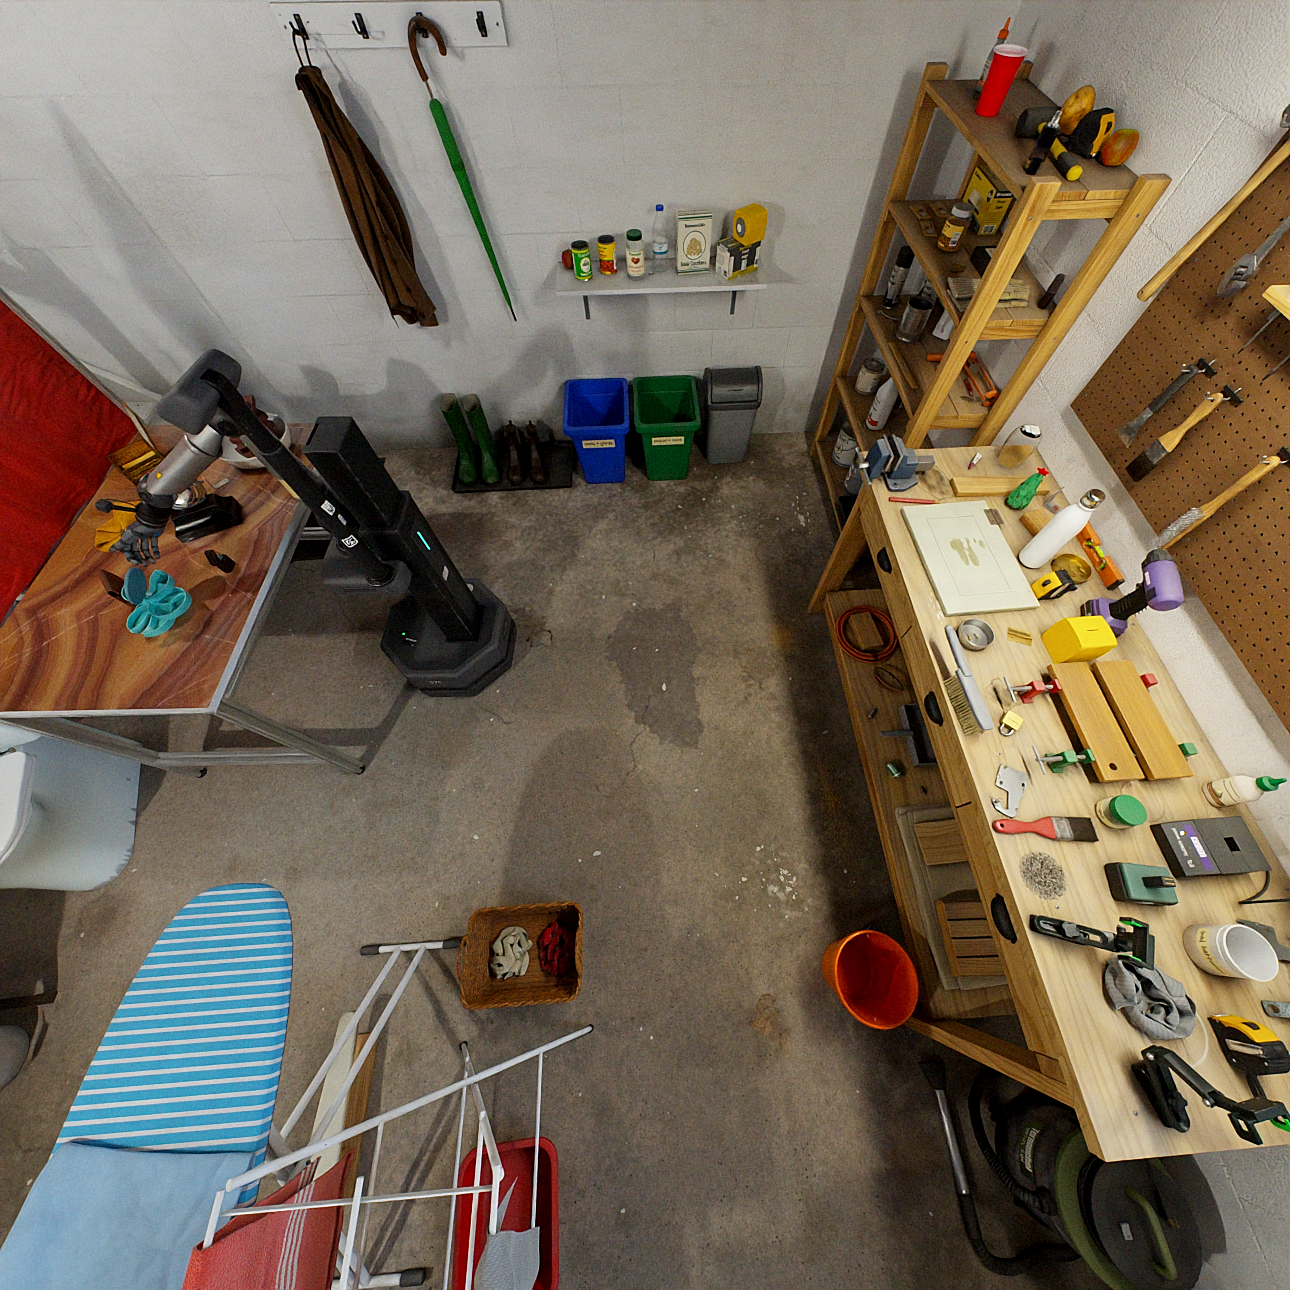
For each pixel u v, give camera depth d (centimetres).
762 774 204.9
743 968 173.5
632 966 173.6
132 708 134.4
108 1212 81.5
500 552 258.0
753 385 249.3
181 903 182.3
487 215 199.3
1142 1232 114.1
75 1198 82.0
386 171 185.8
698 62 167.1
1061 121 130.7
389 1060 161.4
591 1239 142.7
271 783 202.6
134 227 195.3
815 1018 166.9
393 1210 145.3
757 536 263.6
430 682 201.6
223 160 180.2
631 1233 143.3
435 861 189.1
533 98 171.9
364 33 155.6
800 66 169.5
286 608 241.7
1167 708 121.9
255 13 152.2
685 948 176.2
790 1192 147.4
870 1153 151.4
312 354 242.4
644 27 159.7
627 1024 166.0
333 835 193.4
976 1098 152.1
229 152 178.5
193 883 185.3
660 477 278.9
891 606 155.6
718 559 256.4
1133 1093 88.0
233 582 153.7
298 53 153.5
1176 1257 112.4
